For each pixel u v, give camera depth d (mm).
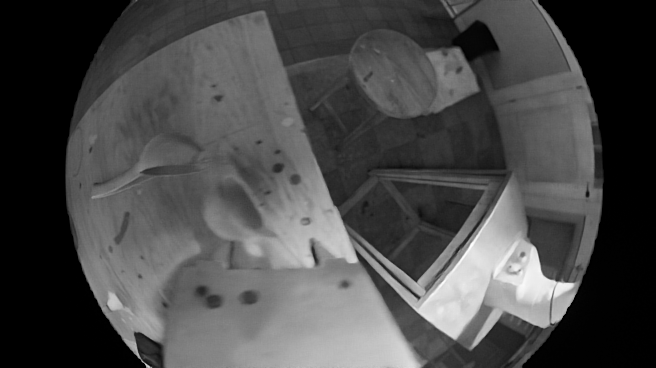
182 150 115
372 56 500
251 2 915
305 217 228
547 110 926
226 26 190
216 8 854
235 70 199
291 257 132
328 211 235
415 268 1285
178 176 187
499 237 334
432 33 1280
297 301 81
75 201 115
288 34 998
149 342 145
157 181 179
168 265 183
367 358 57
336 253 240
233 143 204
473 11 1110
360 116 1131
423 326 1370
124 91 153
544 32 561
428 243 1304
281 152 218
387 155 1185
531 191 1308
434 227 981
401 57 525
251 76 205
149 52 749
